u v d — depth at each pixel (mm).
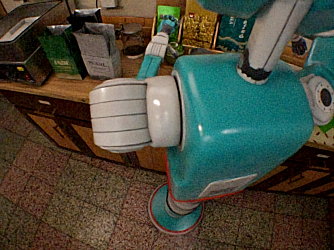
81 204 1237
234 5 129
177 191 297
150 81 205
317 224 1137
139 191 1314
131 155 1052
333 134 566
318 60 252
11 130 1548
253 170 225
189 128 173
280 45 127
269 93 169
